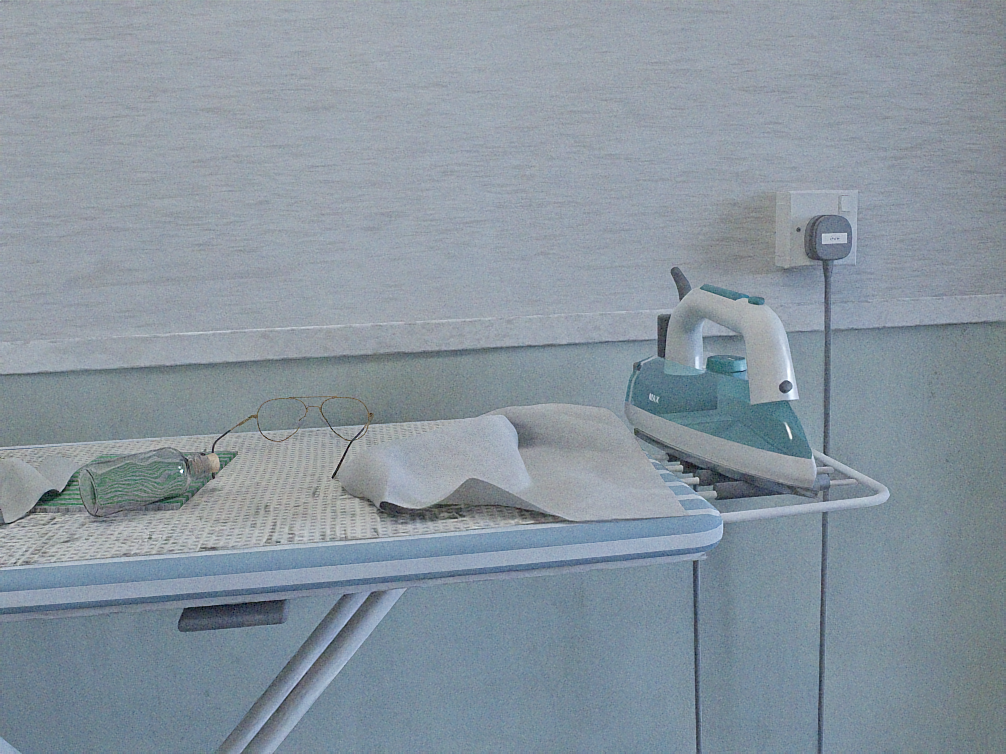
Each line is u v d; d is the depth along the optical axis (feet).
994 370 3.644
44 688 3.237
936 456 3.665
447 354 3.274
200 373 3.146
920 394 3.606
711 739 3.713
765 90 3.303
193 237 3.070
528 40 3.139
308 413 3.229
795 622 3.685
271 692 2.650
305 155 3.084
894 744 3.868
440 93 3.122
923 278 3.527
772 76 3.298
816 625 3.704
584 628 3.537
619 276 3.330
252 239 3.102
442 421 3.059
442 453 2.311
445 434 2.340
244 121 3.035
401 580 1.928
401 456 2.287
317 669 2.419
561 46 3.161
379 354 3.235
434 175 3.164
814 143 3.366
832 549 3.657
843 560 3.674
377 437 2.865
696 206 3.333
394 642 3.422
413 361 3.258
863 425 3.588
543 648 3.524
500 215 3.224
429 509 2.146
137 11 2.924
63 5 2.884
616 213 3.289
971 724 3.918
